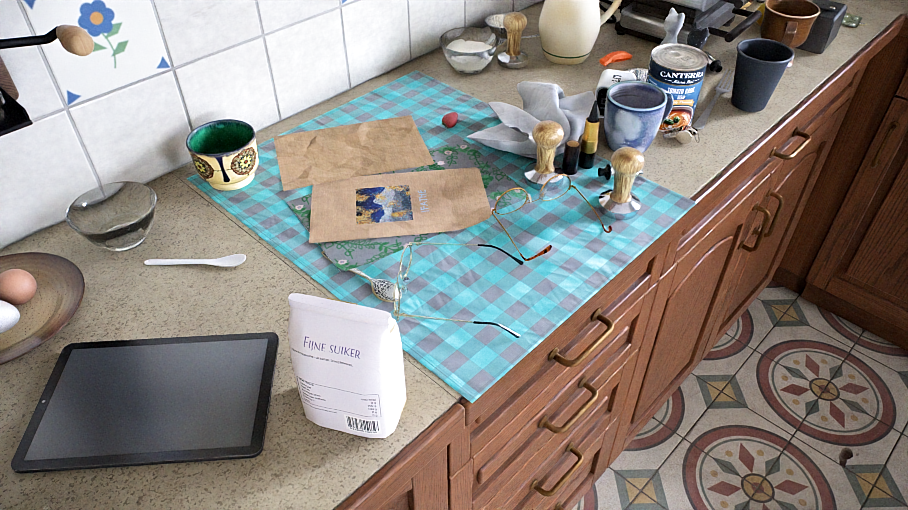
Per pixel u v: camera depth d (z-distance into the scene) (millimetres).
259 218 944
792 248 1966
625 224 935
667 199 977
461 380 739
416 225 929
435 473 809
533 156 1035
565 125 1047
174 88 966
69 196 928
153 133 975
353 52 1177
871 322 1973
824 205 1833
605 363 1149
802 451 1701
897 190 1672
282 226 931
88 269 870
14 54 798
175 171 1029
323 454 673
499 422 886
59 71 844
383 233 916
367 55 1204
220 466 663
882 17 1449
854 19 1423
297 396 724
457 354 765
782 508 1589
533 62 1295
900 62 1538
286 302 827
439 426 697
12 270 799
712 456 1691
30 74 821
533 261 880
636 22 1329
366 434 680
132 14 875
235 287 846
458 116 1146
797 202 1731
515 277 857
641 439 1726
